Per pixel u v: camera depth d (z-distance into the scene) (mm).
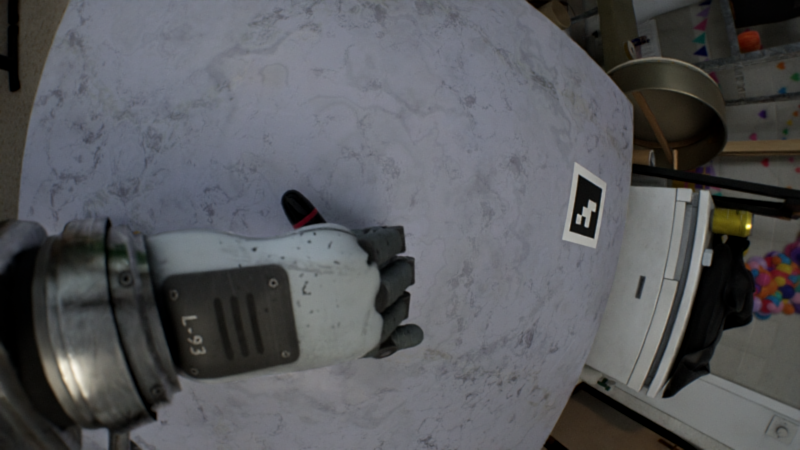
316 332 84
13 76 322
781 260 456
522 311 291
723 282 377
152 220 144
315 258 85
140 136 133
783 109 445
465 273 251
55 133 98
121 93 120
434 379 253
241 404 179
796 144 379
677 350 442
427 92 218
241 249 76
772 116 488
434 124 223
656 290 504
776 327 430
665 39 907
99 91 111
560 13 746
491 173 251
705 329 383
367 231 156
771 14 316
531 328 303
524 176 269
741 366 508
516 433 340
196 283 61
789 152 409
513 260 274
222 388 172
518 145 262
